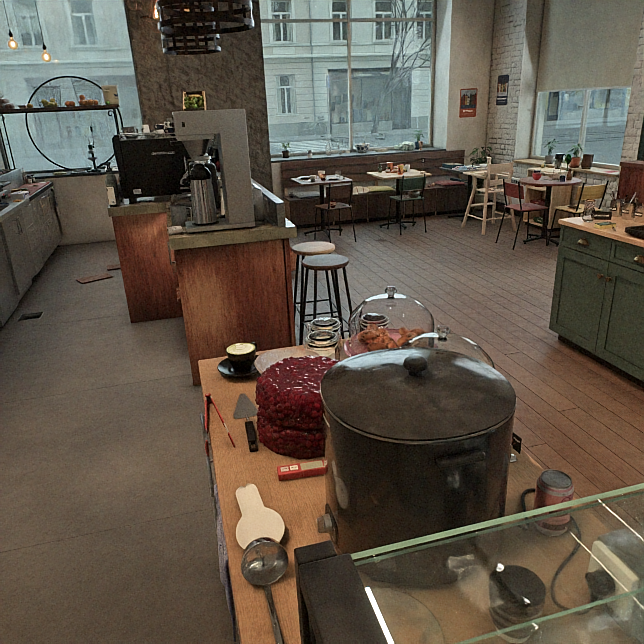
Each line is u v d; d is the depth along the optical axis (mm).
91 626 1992
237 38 7514
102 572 2224
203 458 2920
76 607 2071
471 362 1044
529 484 1208
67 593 2133
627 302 3363
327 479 1025
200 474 2793
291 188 8424
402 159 8666
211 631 1952
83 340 4511
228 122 3217
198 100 7142
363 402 917
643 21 5840
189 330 3554
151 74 7395
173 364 4014
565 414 3174
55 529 2466
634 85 6058
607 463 2741
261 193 3641
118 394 3622
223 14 4775
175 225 3597
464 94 8629
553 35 7508
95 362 4102
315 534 1095
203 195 3366
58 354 4268
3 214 5130
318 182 7265
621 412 3168
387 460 862
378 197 8347
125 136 4459
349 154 8644
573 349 3972
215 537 2379
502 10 8116
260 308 3631
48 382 3827
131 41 7638
